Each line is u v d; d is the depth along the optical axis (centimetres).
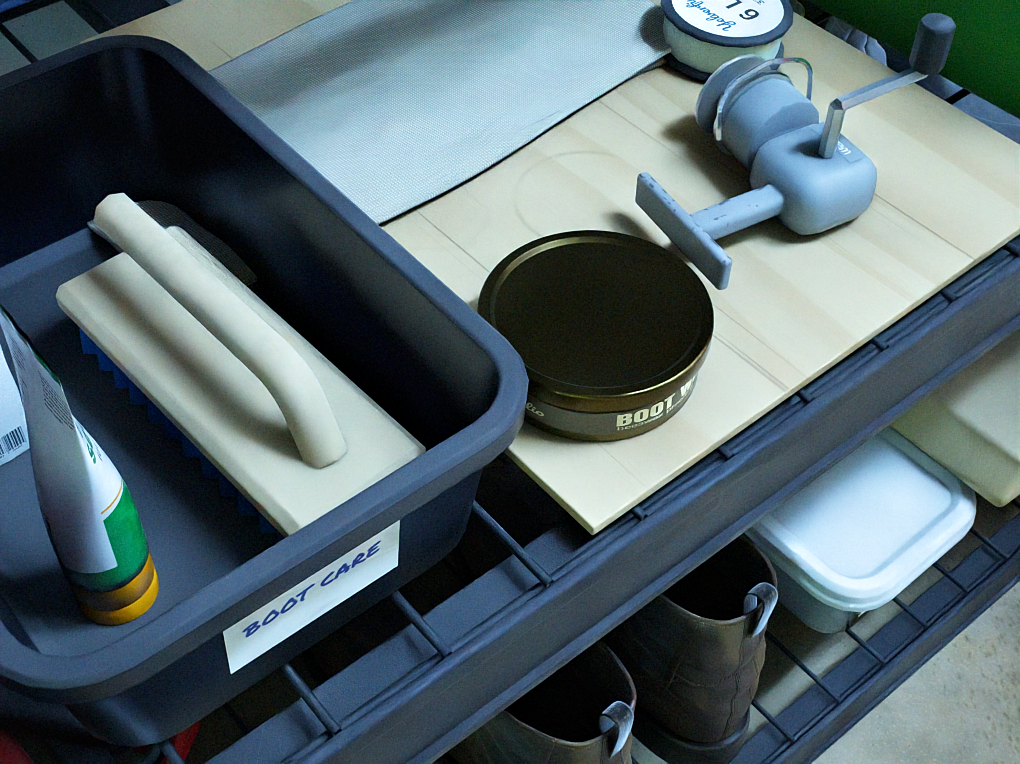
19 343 40.9
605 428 54.6
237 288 55.5
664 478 54.1
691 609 93.6
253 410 51.3
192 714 45.9
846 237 63.8
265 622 44.6
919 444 98.2
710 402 56.8
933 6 71.2
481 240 63.3
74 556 46.0
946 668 112.5
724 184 66.3
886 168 67.3
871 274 62.1
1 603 45.8
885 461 99.8
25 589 50.4
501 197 65.4
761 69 63.4
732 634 80.6
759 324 59.9
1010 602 116.9
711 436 55.6
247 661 45.8
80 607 49.4
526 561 52.1
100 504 44.0
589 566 52.1
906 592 117.4
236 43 73.7
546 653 54.8
